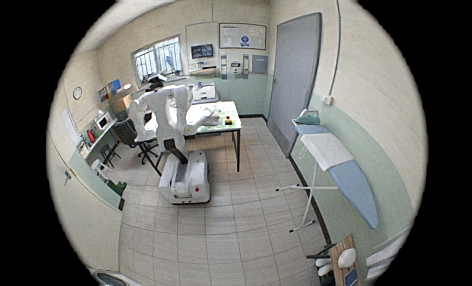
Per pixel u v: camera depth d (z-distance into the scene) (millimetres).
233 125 1099
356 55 314
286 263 708
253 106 2539
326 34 461
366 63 266
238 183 1457
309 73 908
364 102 431
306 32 645
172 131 854
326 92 806
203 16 1015
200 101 1724
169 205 1181
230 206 1229
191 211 1158
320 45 611
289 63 1185
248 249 868
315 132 790
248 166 1662
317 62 755
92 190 508
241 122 2574
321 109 935
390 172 251
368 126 443
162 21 846
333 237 695
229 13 1039
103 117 1252
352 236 462
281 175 1534
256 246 888
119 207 929
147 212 1057
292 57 1077
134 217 957
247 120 2646
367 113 429
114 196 896
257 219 1110
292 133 1509
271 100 2018
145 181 1395
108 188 818
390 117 228
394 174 212
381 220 227
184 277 574
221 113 1300
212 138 2144
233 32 1348
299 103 1232
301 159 1414
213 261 763
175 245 836
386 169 291
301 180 1429
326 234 813
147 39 1014
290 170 1592
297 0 384
